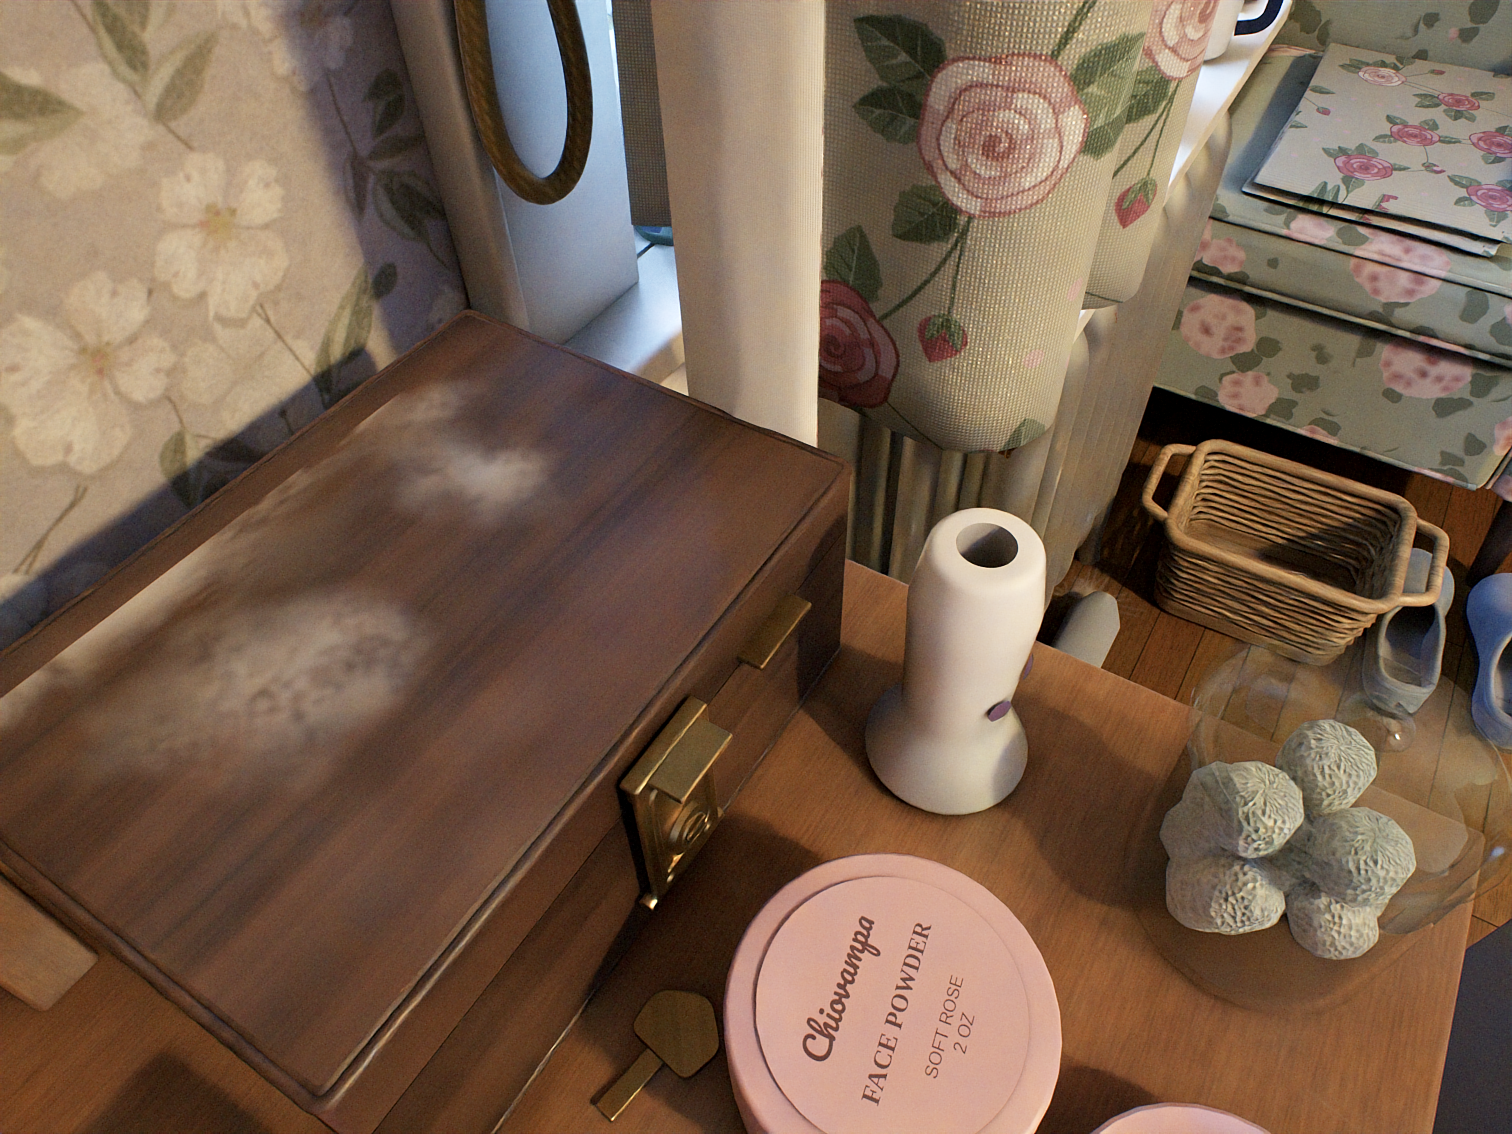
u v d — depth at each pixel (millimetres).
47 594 397
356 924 245
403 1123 253
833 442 857
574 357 384
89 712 285
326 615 306
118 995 335
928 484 845
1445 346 1178
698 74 280
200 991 236
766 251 307
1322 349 1268
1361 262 1169
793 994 283
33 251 346
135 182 366
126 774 273
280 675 292
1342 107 1300
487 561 319
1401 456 1304
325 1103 220
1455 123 1269
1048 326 368
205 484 438
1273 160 1218
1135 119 402
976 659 314
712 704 320
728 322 333
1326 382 1292
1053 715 398
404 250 482
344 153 434
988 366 376
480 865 254
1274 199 1223
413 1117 256
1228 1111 308
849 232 370
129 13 343
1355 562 1362
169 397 409
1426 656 1283
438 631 302
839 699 404
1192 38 384
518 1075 304
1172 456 1566
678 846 314
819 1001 282
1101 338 818
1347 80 1348
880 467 955
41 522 384
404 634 301
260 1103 313
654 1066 316
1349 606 1194
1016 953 291
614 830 293
